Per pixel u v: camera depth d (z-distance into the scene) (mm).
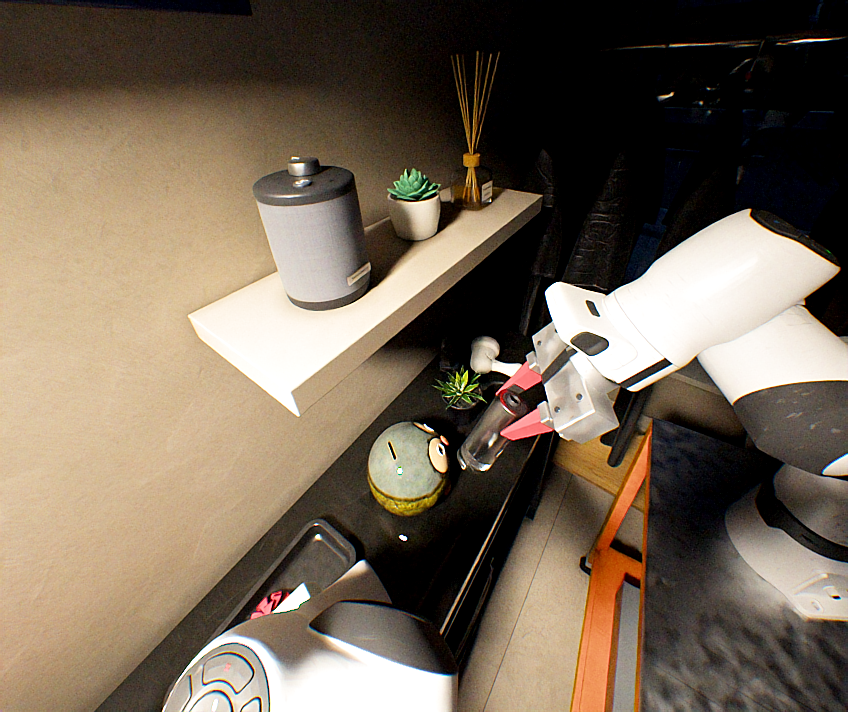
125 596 443
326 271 372
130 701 442
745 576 564
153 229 357
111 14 291
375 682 215
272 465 586
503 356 929
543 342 409
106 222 326
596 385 336
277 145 437
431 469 571
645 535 640
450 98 696
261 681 197
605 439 1135
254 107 403
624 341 299
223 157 391
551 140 793
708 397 1474
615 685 815
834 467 251
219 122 378
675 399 1567
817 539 491
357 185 563
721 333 274
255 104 403
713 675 476
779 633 508
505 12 769
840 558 488
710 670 480
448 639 942
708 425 1531
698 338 283
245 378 495
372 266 485
